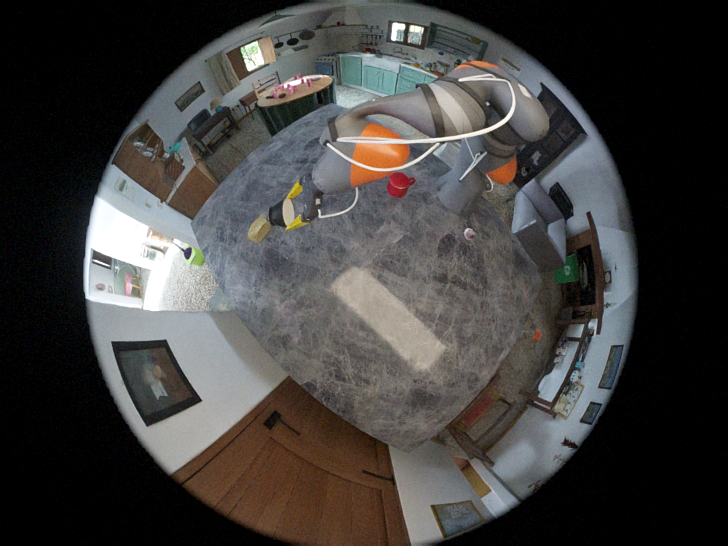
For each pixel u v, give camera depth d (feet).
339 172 1.087
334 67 5.364
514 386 4.962
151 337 0.931
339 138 0.894
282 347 2.472
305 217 1.481
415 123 0.802
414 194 2.780
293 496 0.662
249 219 2.724
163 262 5.602
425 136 6.370
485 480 1.998
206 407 1.107
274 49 2.245
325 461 1.674
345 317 2.539
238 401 1.697
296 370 2.429
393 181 2.435
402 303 2.566
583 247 3.960
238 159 6.247
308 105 4.395
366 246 2.663
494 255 2.667
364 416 2.333
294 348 2.474
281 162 2.876
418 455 3.118
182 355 1.361
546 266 4.192
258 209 2.746
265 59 2.991
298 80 4.114
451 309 2.555
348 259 2.639
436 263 2.639
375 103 0.745
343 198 2.760
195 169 3.101
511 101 0.377
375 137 0.858
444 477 2.097
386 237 2.682
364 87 6.695
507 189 6.117
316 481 1.154
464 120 0.643
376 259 2.641
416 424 2.299
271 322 2.518
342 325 2.525
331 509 0.627
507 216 5.918
